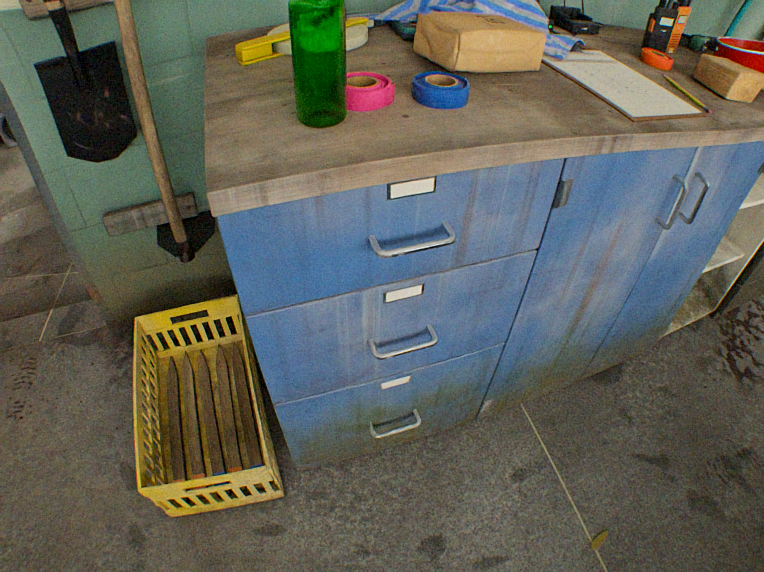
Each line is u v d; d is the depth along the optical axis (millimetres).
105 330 1370
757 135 625
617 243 740
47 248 1661
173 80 943
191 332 1259
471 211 578
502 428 1155
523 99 585
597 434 1122
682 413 1139
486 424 1165
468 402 987
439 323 731
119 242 1195
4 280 1529
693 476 997
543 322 842
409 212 549
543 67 692
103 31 795
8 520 911
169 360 1288
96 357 1294
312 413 813
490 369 906
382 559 921
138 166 1062
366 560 920
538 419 1168
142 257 1258
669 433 1098
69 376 1237
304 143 488
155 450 1015
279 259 539
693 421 1115
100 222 1128
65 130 847
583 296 827
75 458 1049
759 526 900
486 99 577
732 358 1263
